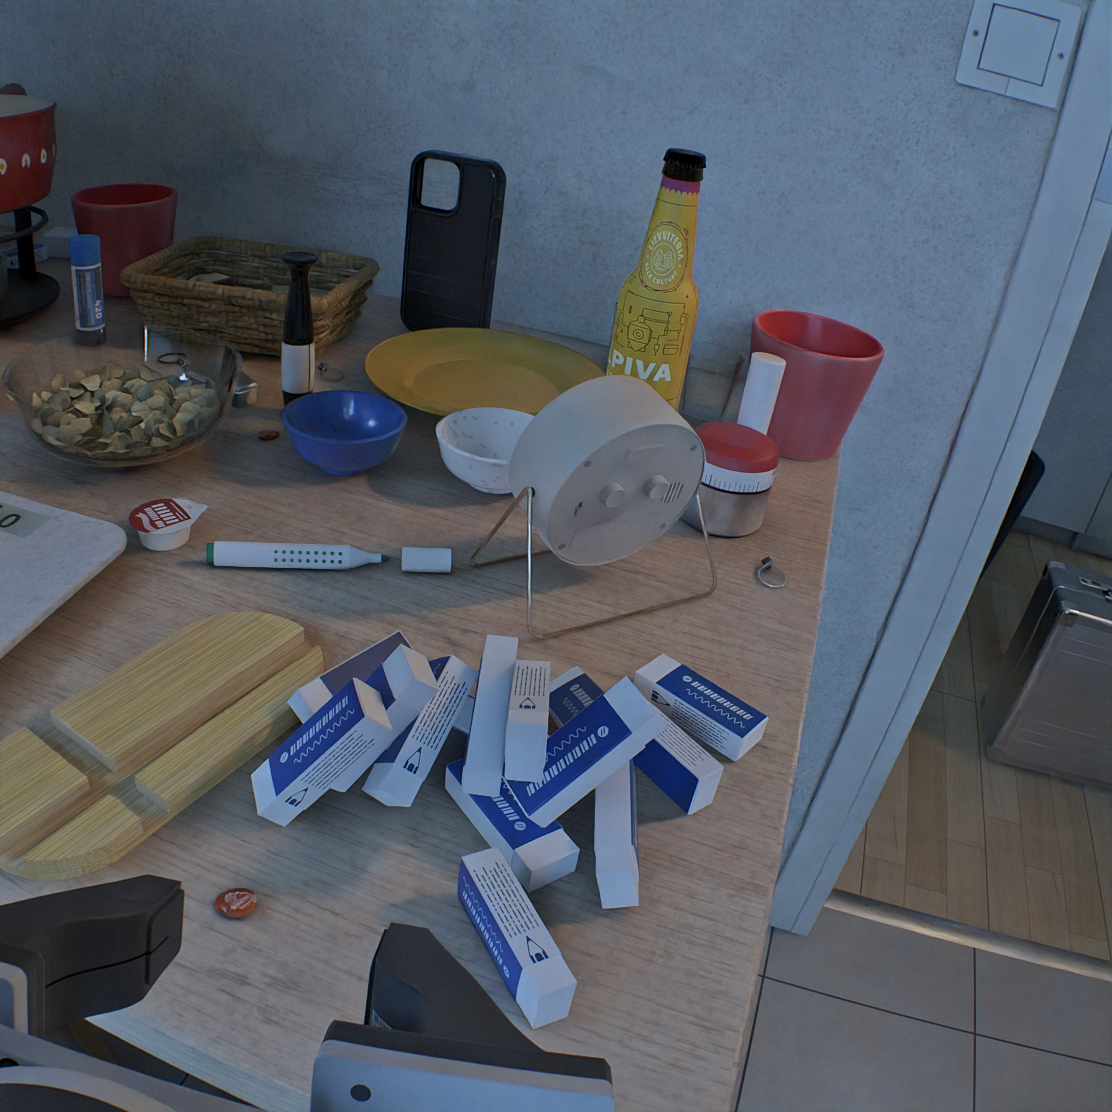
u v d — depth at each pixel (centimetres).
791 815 114.9
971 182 74.6
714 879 37.8
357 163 90.5
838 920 126.2
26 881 32.3
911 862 136.9
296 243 96.9
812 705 105.9
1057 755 153.1
